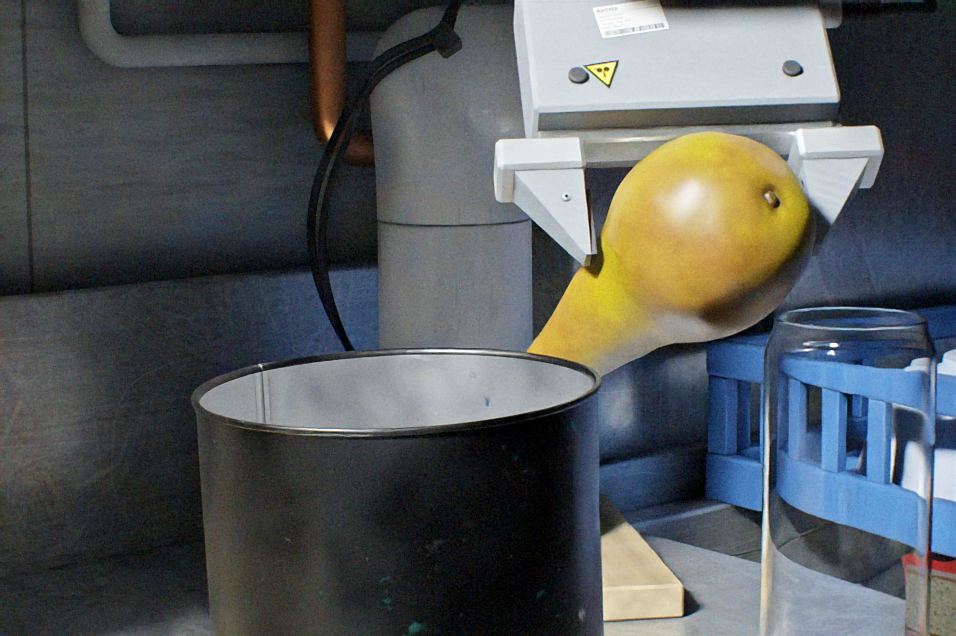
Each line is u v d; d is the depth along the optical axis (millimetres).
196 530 1143
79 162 1115
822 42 652
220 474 474
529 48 647
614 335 639
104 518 1104
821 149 637
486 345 1012
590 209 631
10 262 1095
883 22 1341
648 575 996
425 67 992
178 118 1152
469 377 544
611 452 1224
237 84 1175
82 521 1095
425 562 455
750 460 1204
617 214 611
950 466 1152
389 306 1023
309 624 462
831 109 644
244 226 1188
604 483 1198
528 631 468
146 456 1117
